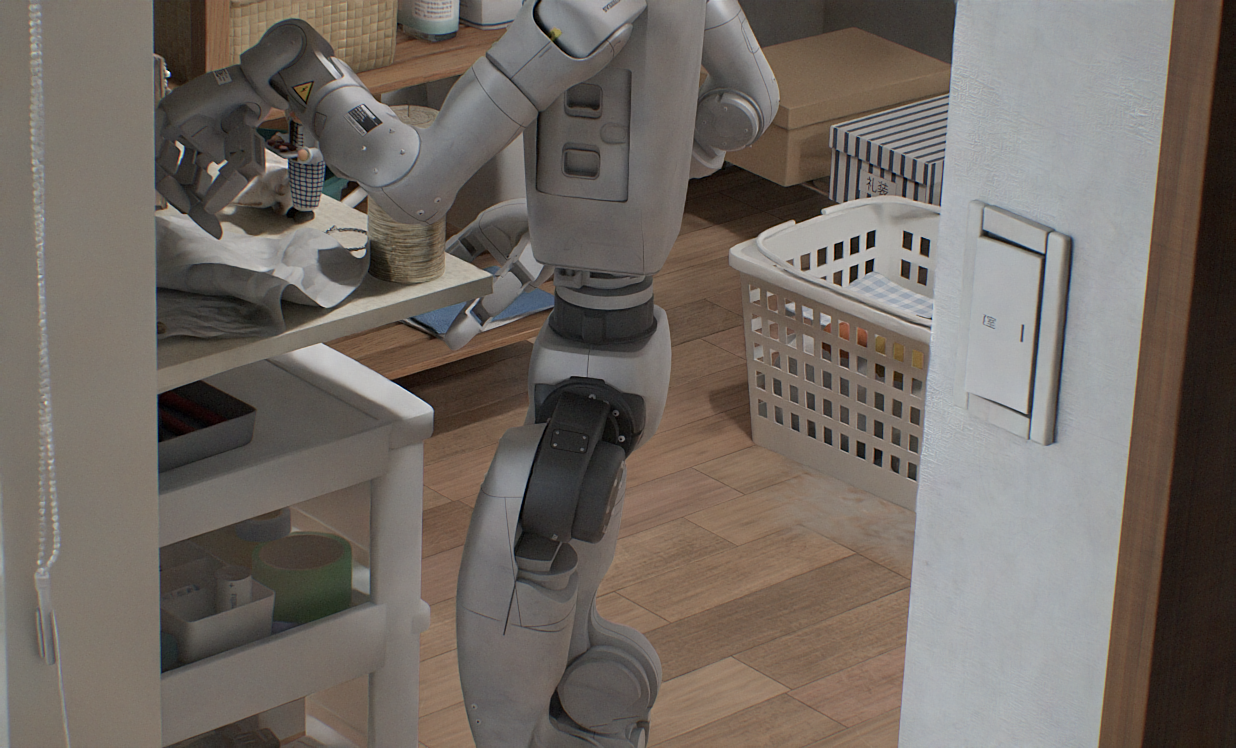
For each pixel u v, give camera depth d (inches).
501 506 123.40
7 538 114.87
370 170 116.27
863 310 181.37
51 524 115.89
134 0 111.44
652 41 118.75
